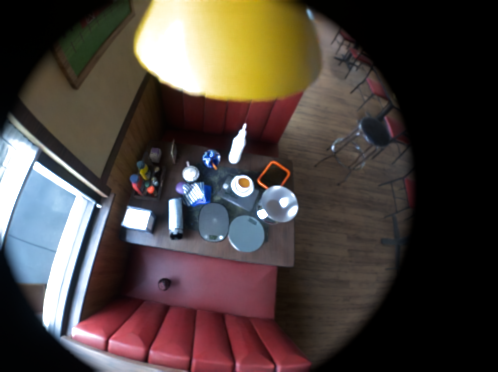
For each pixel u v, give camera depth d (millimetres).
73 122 648
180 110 1586
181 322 966
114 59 812
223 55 195
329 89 2790
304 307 1629
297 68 214
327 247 1849
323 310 1615
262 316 1222
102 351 643
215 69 205
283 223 1173
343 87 2844
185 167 1302
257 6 166
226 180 1254
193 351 738
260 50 192
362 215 1992
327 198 2058
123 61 893
